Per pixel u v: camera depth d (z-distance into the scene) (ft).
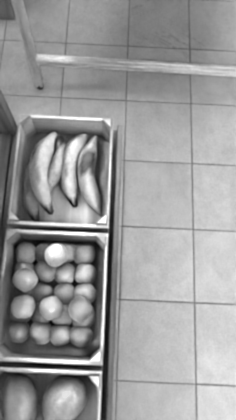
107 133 3.137
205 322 4.983
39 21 6.231
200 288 5.102
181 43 6.166
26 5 6.313
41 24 6.216
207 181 5.522
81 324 2.720
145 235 5.285
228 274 5.160
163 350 4.879
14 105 5.800
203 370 4.823
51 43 6.119
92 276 2.814
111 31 6.204
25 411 2.495
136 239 5.268
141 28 6.231
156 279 5.123
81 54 6.072
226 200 5.449
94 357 2.513
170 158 5.610
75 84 5.921
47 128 3.198
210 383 4.783
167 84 5.952
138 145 5.658
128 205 5.400
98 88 5.909
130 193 5.450
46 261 2.724
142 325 4.957
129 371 4.803
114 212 3.019
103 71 5.994
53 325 2.763
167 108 5.836
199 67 5.244
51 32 6.177
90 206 3.065
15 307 2.577
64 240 2.993
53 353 2.795
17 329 2.685
